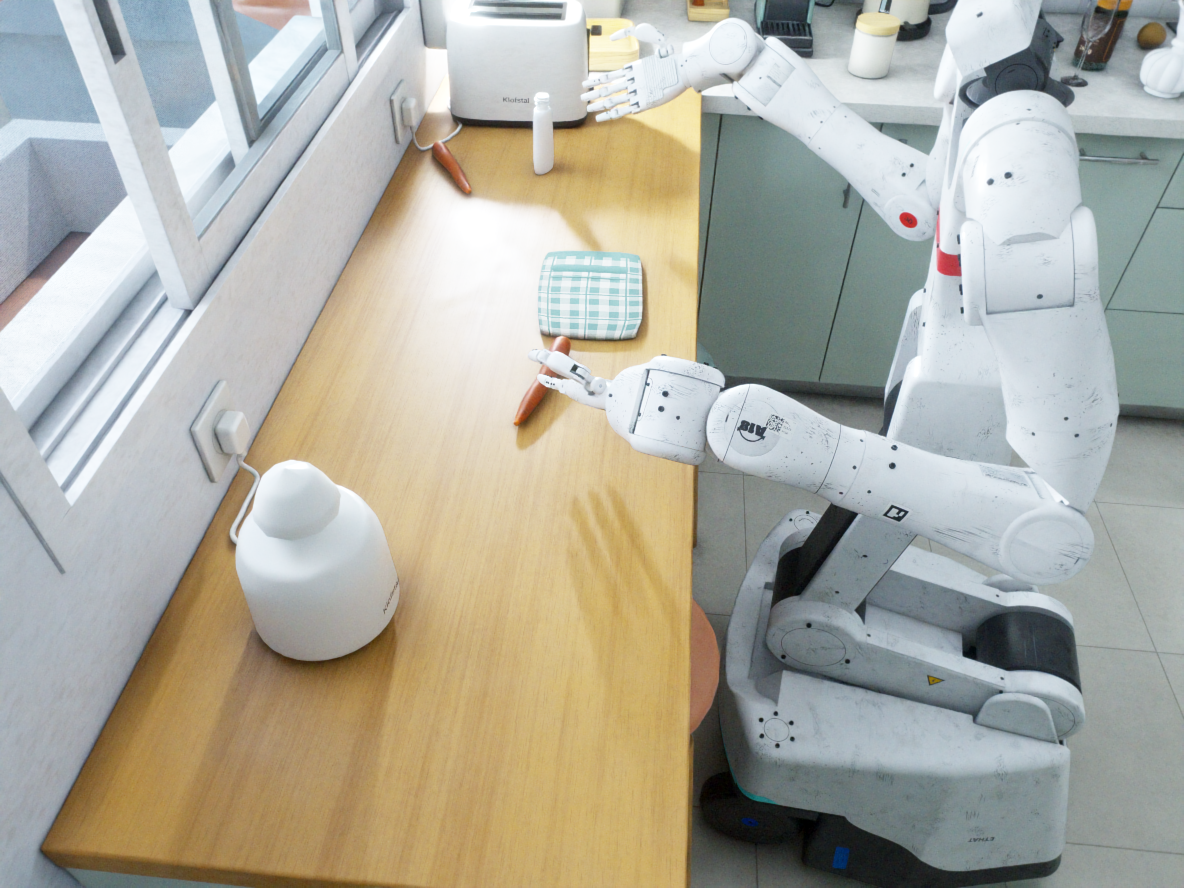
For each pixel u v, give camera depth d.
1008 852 1.523
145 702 0.860
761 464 0.852
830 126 1.342
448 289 1.355
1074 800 1.750
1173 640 2.016
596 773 0.816
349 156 1.389
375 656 0.900
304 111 1.237
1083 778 1.782
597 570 0.981
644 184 1.593
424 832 0.776
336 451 1.106
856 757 1.407
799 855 1.668
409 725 0.847
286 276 1.187
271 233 1.121
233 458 1.074
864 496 0.867
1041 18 0.907
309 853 0.762
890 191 1.335
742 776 1.486
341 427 1.136
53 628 0.763
